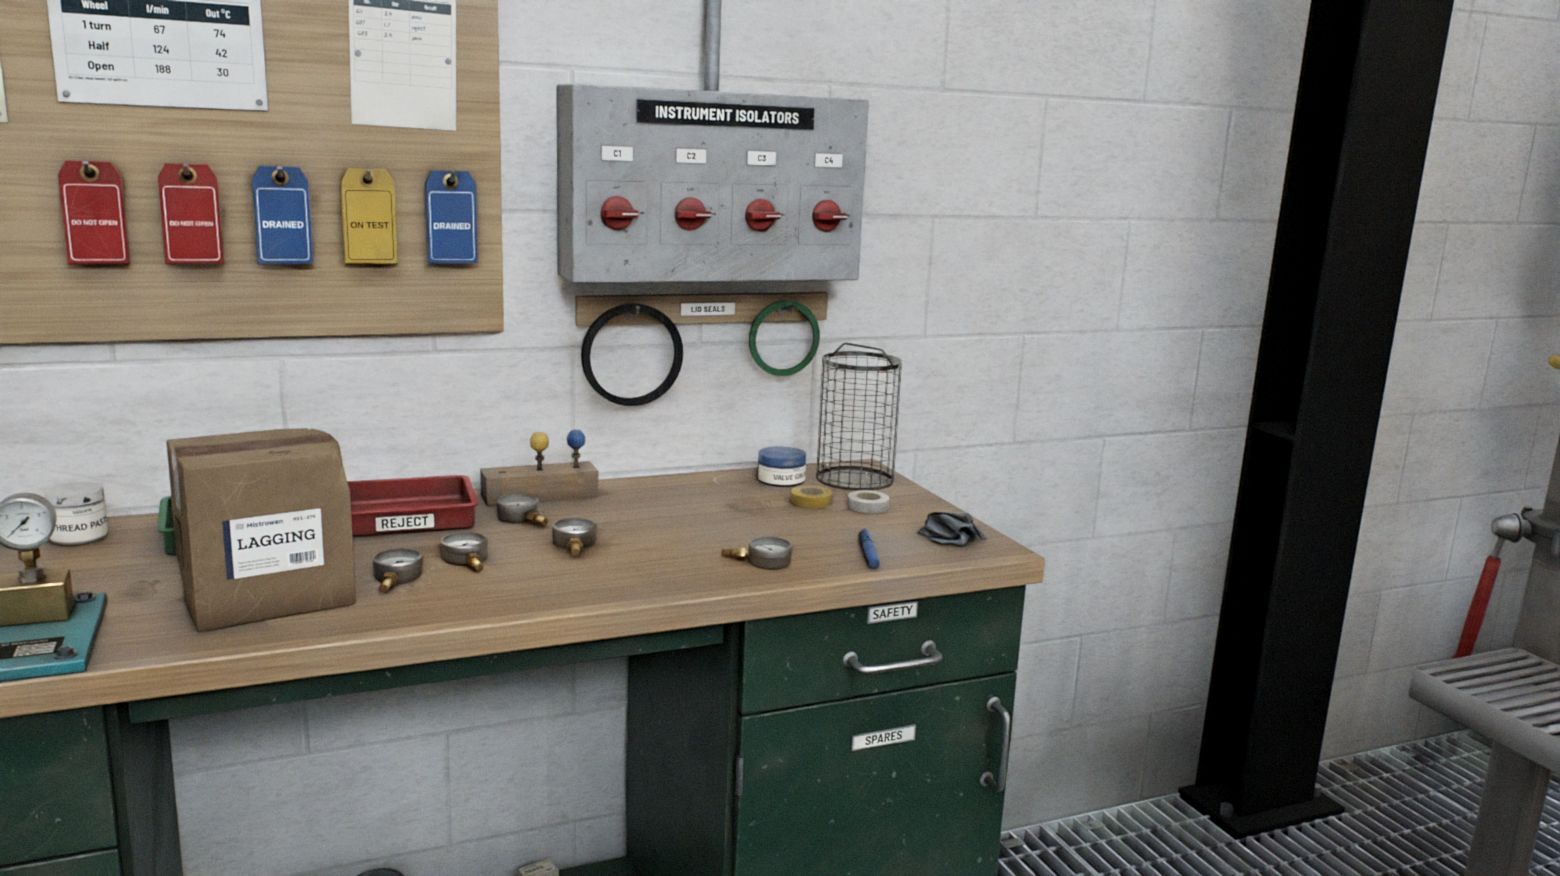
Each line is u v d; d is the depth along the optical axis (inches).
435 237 72.19
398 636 55.57
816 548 69.43
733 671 65.23
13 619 53.48
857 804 69.94
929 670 69.53
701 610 61.46
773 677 65.41
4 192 63.80
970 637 70.10
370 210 70.46
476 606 59.19
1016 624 71.22
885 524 74.19
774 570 65.72
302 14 67.15
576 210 72.20
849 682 67.50
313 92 68.35
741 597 62.20
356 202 70.06
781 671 65.51
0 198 63.80
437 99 70.99
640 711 82.91
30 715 51.09
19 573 53.75
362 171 69.80
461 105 71.64
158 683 51.86
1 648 51.33
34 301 65.60
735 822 67.24
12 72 62.62
